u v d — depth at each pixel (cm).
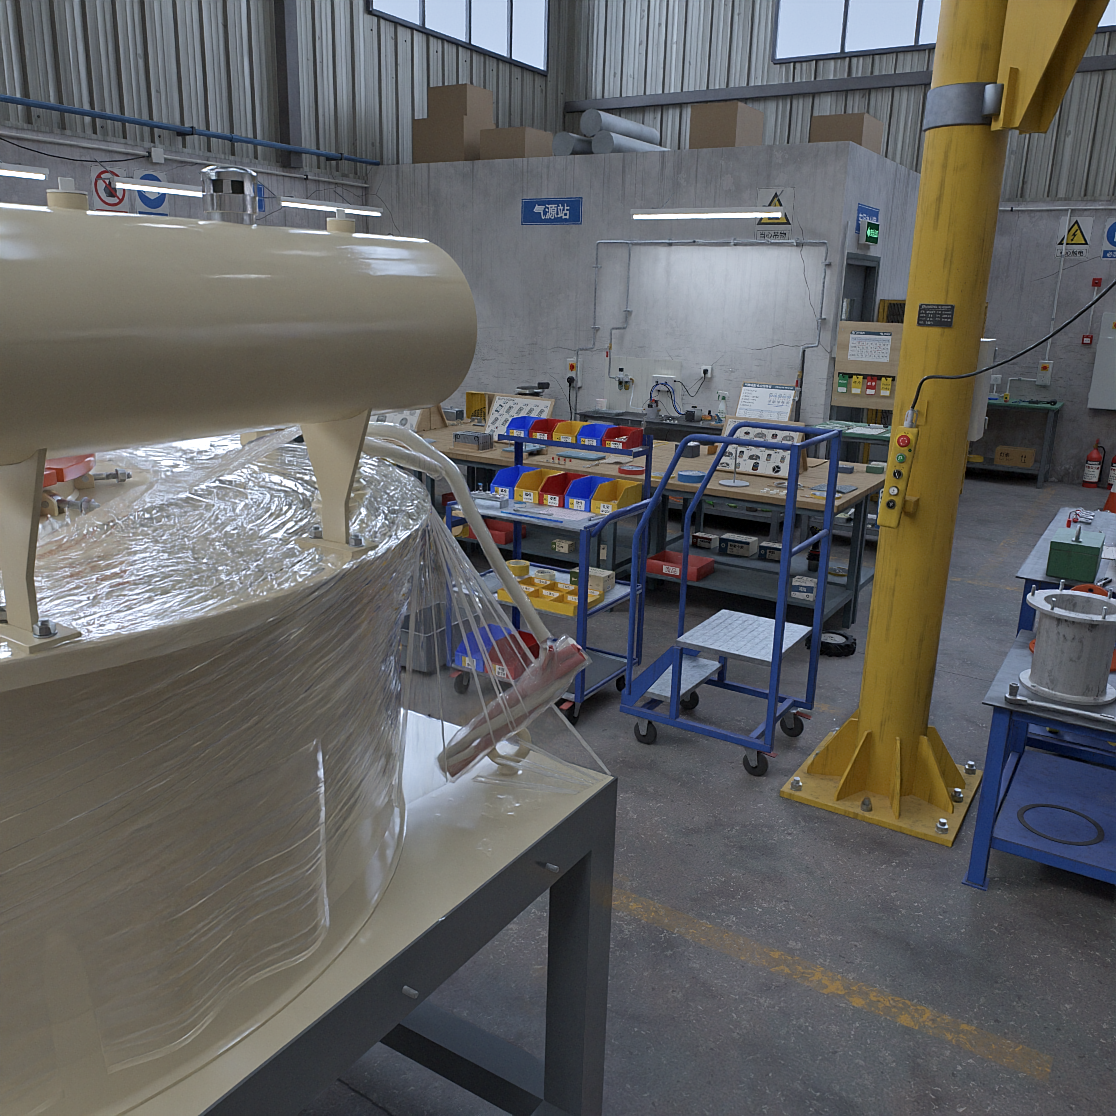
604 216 813.6
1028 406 945.2
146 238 86.7
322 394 104.9
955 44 294.1
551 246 846.2
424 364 116.2
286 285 97.1
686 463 572.9
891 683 345.2
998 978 265.2
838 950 274.7
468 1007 249.1
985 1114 220.8
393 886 146.8
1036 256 967.2
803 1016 249.2
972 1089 227.7
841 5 1018.3
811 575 561.2
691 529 755.3
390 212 931.0
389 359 110.5
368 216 946.2
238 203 99.5
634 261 807.7
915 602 335.7
